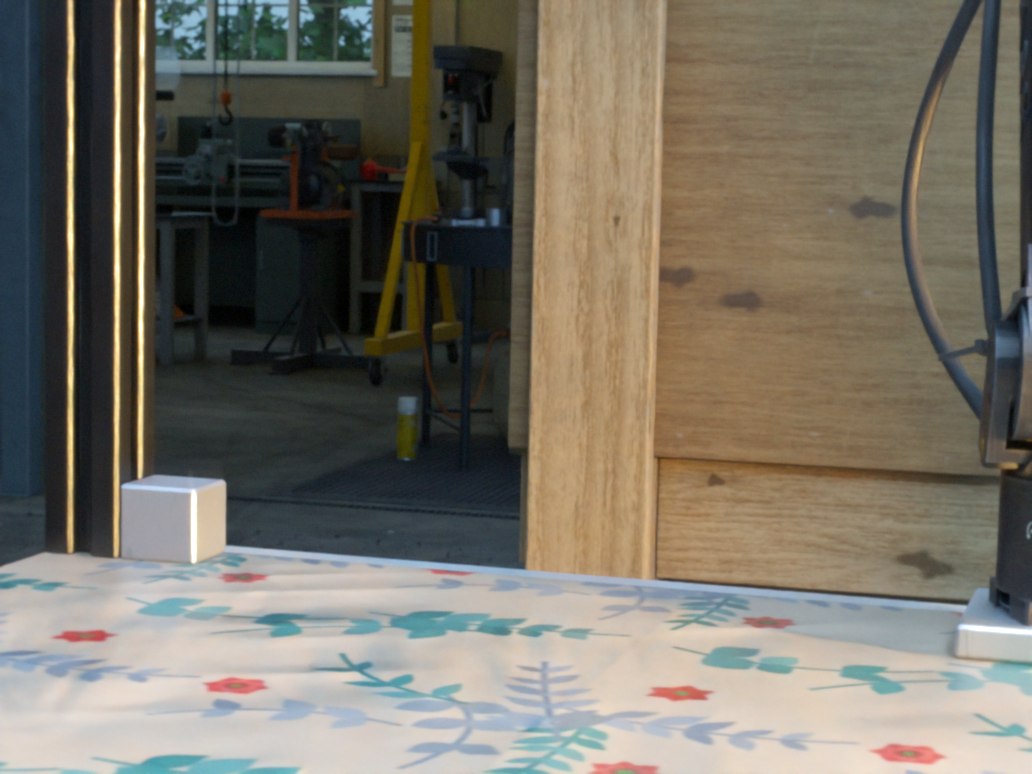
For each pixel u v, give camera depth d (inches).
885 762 28.27
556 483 60.88
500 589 39.08
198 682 31.70
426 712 30.28
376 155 493.57
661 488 61.37
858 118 58.39
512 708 30.61
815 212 58.94
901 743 29.23
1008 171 57.47
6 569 39.88
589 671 32.95
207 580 39.28
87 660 32.90
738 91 59.19
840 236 58.82
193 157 480.36
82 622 35.55
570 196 59.97
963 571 59.31
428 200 394.60
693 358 60.24
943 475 59.21
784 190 59.11
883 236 58.51
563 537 60.98
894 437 58.96
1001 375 33.68
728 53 59.16
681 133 59.72
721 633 35.84
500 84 484.01
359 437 304.95
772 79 58.91
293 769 27.32
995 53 37.15
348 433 309.08
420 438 303.77
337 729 29.27
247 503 245.01
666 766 27.85
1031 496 34.37
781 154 59.04
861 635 35.93
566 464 60.75
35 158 243.78
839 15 58.26
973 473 58.48
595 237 59.89
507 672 32.76
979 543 59.12
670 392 60.51
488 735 29.15
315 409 337.41
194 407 336.34
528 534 61.25
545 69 59.81
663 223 60.10
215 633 34.96
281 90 498.10
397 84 490.47
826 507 60.16
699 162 59.67
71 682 31.52
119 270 40.58
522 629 35.79
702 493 61.07
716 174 59.57
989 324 35.80
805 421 59.57
